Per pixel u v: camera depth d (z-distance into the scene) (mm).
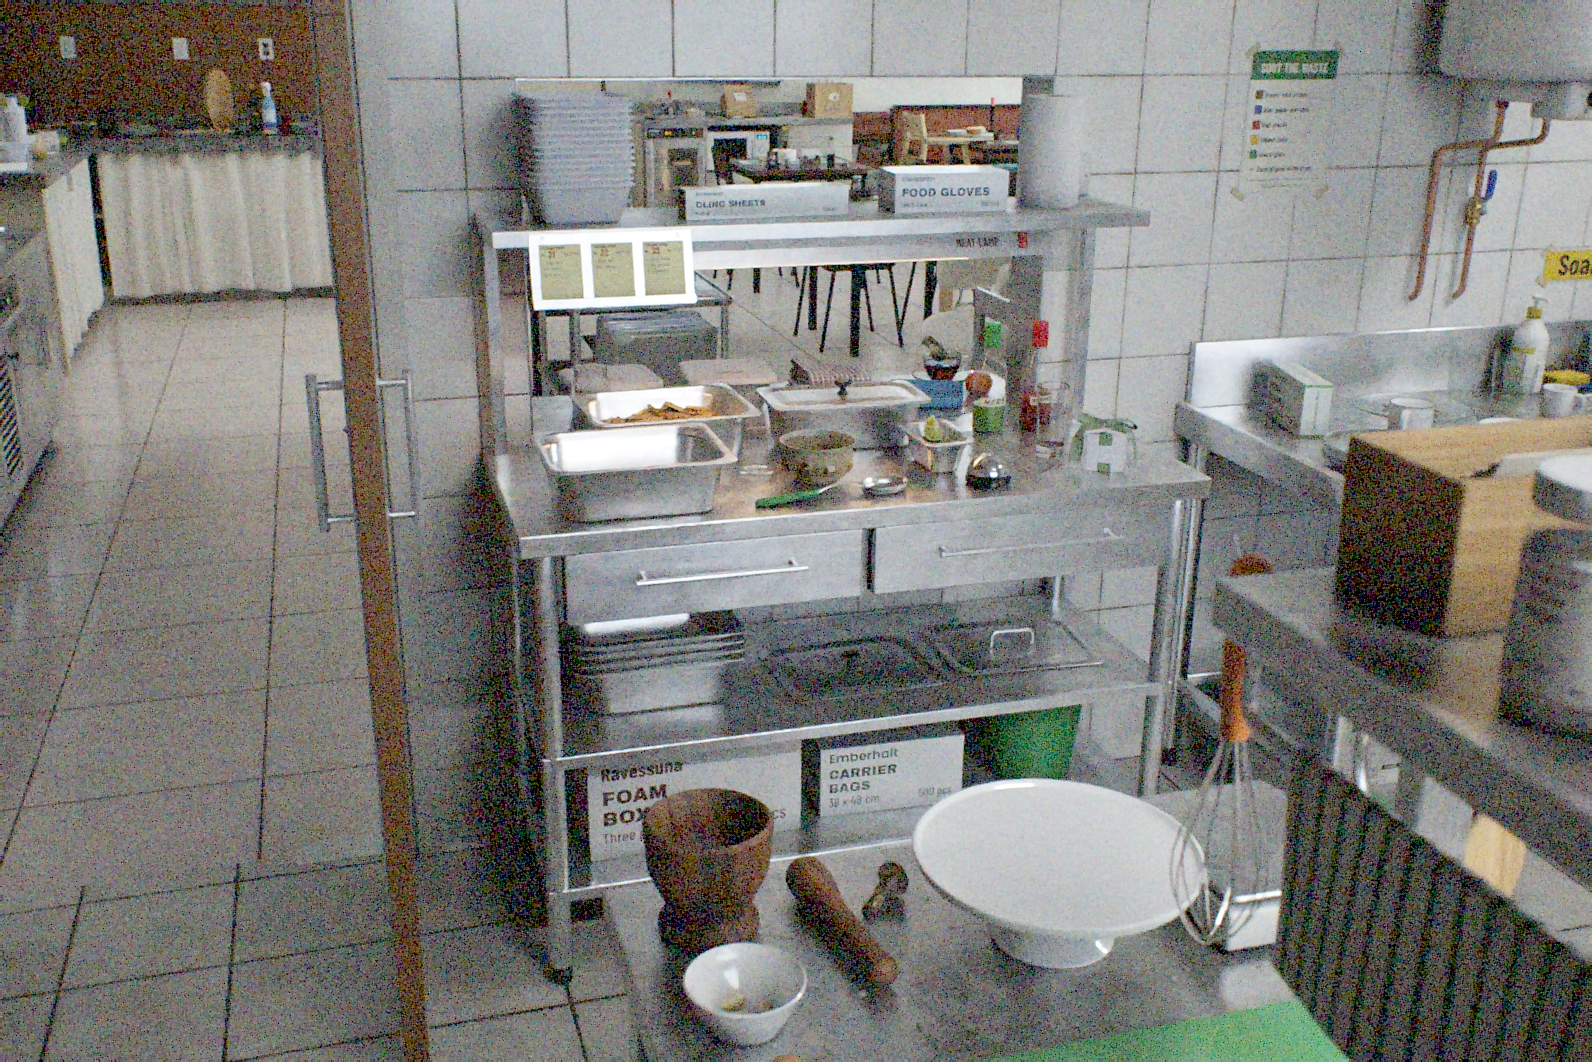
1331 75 3348
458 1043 2728
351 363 2125
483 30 2827
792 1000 1342
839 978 1450
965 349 6360
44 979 2896
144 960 2954
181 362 7689
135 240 8907
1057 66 3165
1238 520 3651
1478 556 785
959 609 3425
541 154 2685
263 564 4995
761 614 3369
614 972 2929
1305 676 801
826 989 1434
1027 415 3209
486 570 3157
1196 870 1464
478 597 3170
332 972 2922
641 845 2944
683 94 11687
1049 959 1469
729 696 2989
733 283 9961
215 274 9122
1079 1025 1388
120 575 4889
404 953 2437
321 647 4367
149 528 5318
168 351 7919
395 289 2915
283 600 4701
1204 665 3758
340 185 2048
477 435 3062
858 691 3012
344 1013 2806
